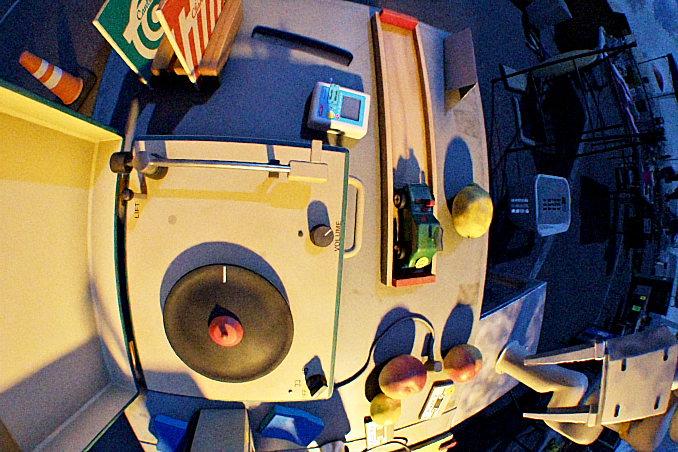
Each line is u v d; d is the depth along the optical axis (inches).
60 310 5.87
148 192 8.72
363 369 15.28
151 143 8.63
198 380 9.42
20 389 2.64
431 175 15.08
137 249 8.68
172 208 9.02
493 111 53.79
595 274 78.82
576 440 9.63
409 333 16.08
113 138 7.92
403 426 16.72
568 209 50.17
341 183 10.66
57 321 5.59
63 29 25.42
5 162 3.17
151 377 8.82
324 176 9.01
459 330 17.28
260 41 12.83
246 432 11.46
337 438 15.27
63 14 24.10
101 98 10.46
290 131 13.62
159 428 11.02
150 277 8.86
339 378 15.00
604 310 90.67
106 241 8.10
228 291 9.23
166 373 9.03
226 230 9.61
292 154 10.11
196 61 10.03
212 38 10.50
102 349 8.05
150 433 11.70
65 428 3.90
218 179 9.45
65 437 3.50
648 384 2.49
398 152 14.92
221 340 8.85
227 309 9.24
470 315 17.48
